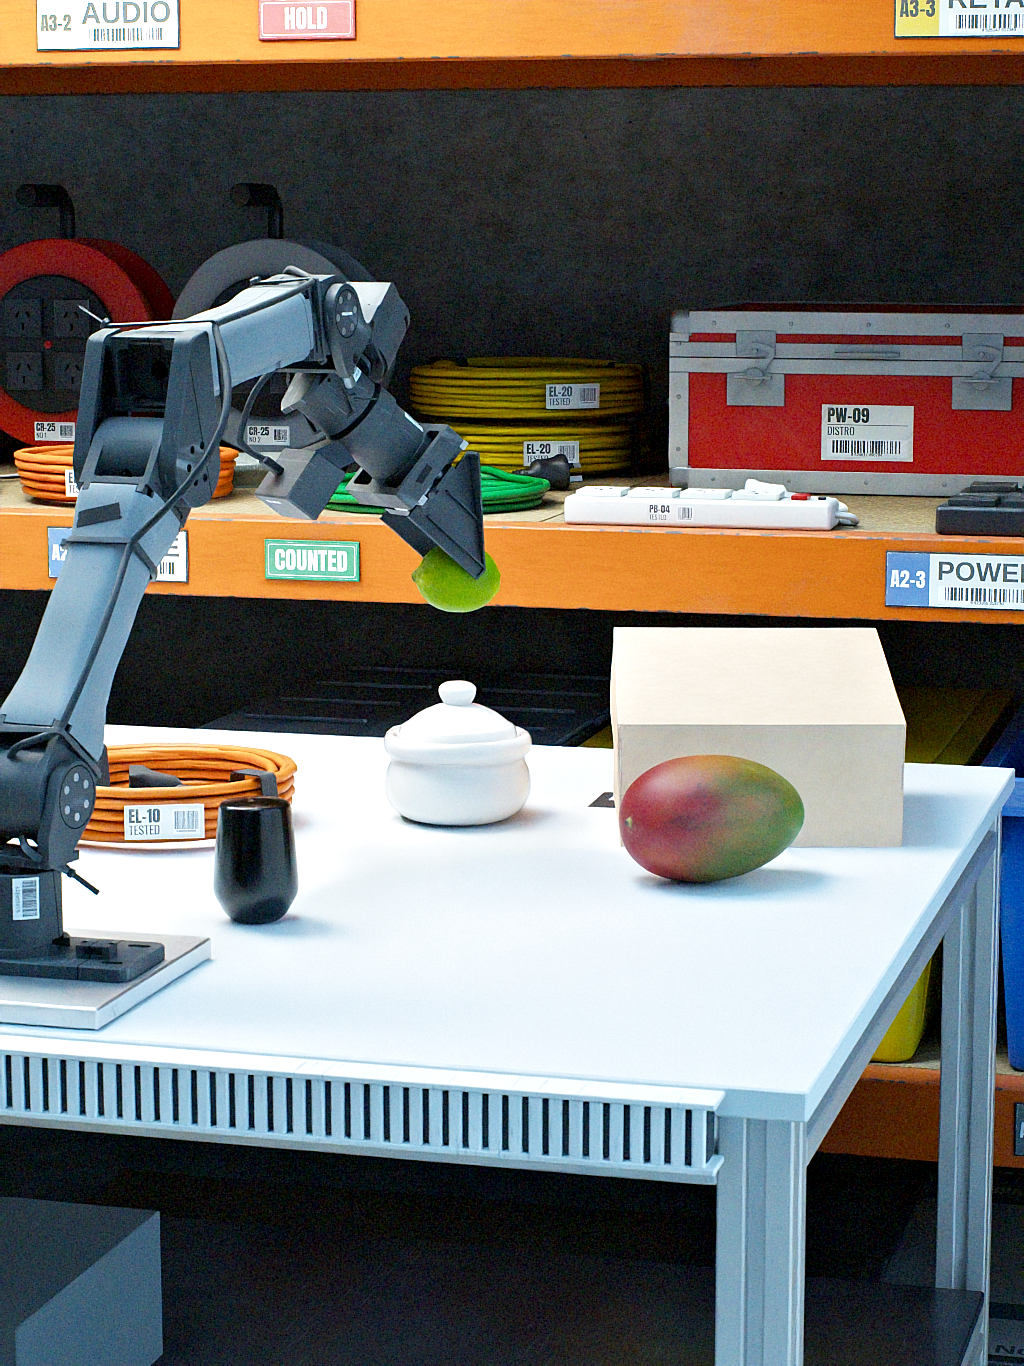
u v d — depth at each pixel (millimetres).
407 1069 1876
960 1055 2863
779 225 3820
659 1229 3732
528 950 2162
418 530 2504
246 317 2248
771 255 3828
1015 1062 3020
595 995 2039
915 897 2326
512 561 3017
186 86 3859
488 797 2568
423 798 2568
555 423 3734
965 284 3770
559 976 2089
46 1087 1921
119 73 3880
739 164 3821
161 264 4041
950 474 3300
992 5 2814
